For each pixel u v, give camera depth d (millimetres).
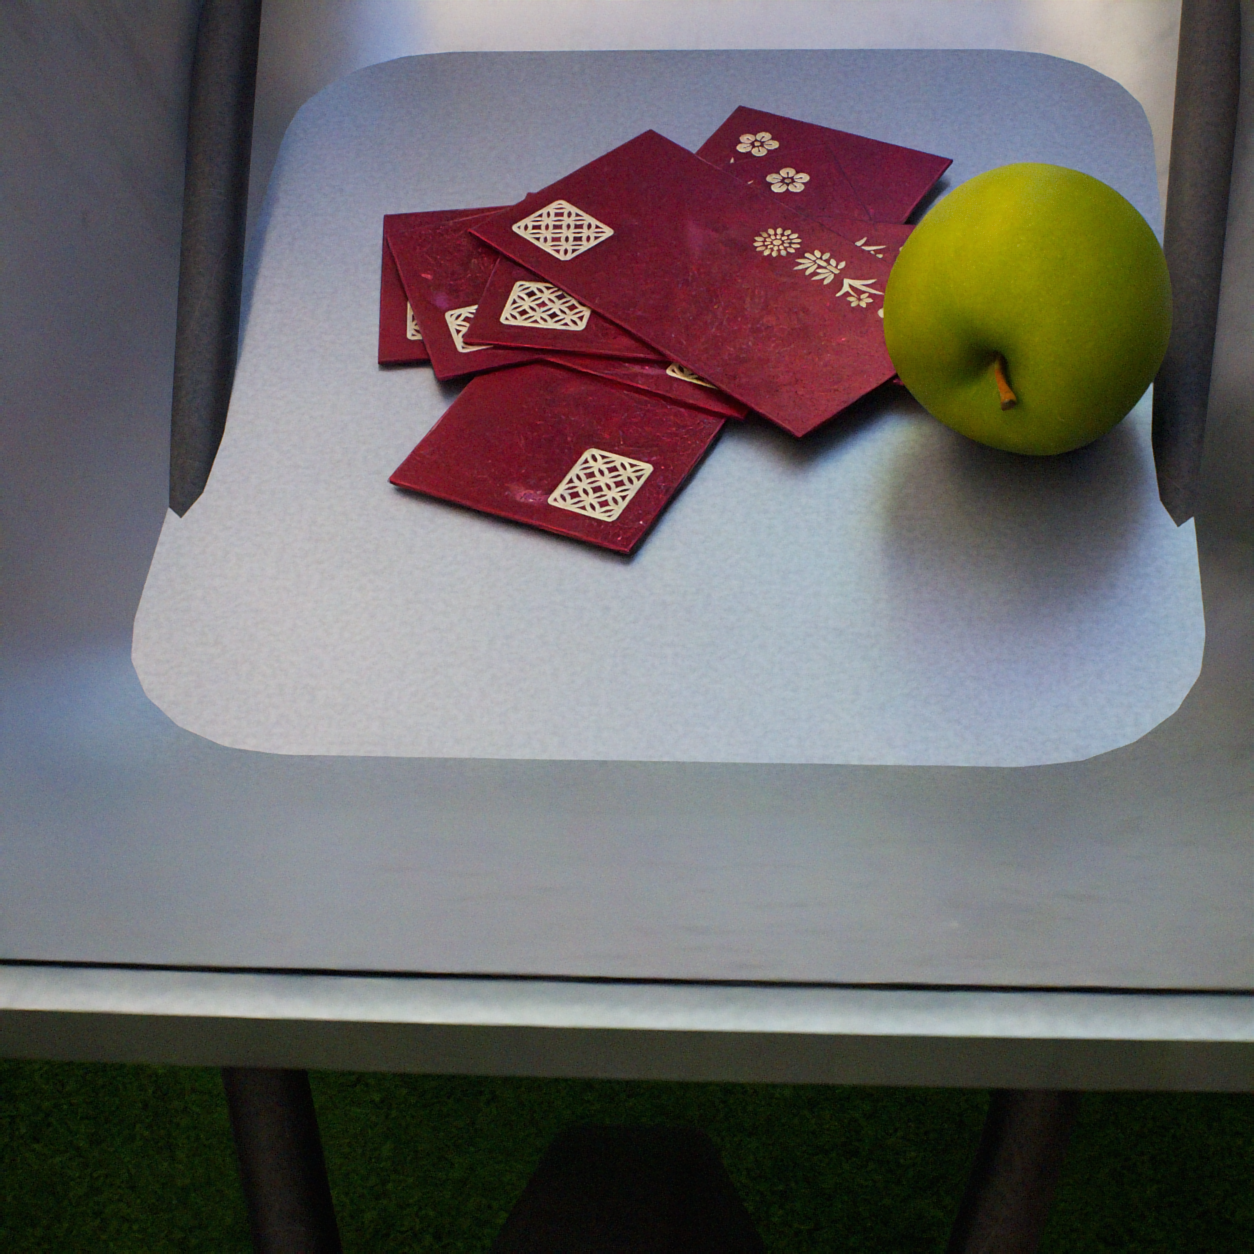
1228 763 784
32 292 921
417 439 950
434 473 930
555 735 843
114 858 643
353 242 1037
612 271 995
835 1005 456
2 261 909
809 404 935
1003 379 882
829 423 943
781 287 983
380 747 844
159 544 918
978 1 1113
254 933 514
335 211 1053
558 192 1033
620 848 681
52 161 956
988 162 1051
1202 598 869
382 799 794
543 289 993
